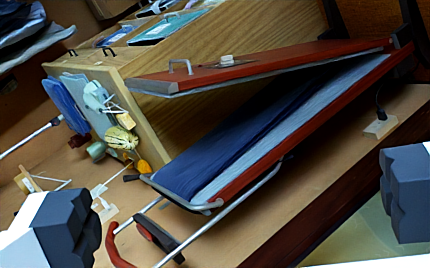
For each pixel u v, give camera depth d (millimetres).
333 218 1320
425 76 1672
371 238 1213
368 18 1721
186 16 1880
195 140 1725
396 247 1151
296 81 1623
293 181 1567
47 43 2534
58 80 2368
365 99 1803
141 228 1469
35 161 3083
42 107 3058
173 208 1785
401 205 113
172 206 1802
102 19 2903
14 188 2885
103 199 2147
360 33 1796
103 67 1620
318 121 1412
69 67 1999
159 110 1648
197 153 1512
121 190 2138
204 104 1722
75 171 2633
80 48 2600
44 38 2652
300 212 1393
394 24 1644
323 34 1804
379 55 1550
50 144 3110
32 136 2768
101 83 1715
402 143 1444
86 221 134
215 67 1388
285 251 1283
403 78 1752
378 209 1289
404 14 1527
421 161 115
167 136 1674
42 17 2517
